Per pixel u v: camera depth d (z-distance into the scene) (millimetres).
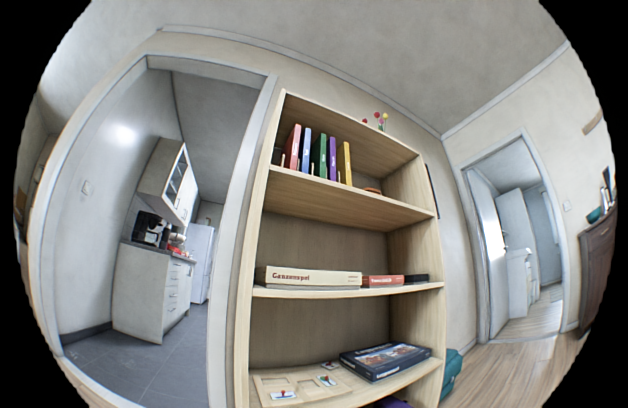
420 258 795
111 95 609
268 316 640
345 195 614
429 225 789
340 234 913
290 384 435
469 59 1105
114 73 607
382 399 560
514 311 1401
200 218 4394
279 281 418
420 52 1213
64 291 363
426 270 747
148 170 1516
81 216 639
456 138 1966
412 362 511
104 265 917
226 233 695
